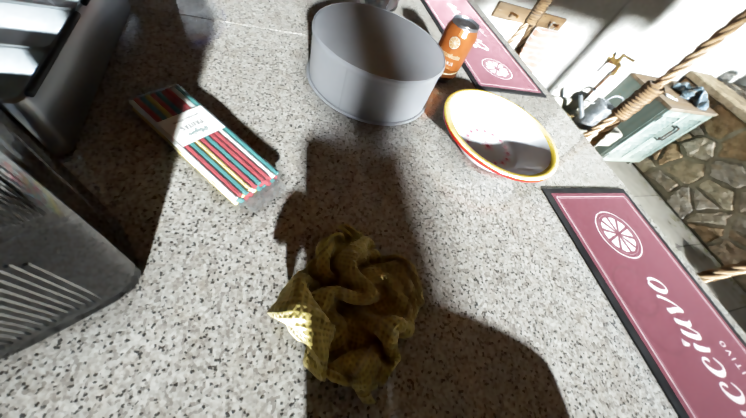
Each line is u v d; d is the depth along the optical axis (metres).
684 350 0.368
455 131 0.433
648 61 1.995
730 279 1.979
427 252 0.353
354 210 0.359
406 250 0.346
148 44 0.429
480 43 0.772
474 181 0.452
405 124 0.487
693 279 0.455
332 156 0.401
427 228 0.374
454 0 0.919
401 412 0.251
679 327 0.388
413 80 0.413
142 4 0.480
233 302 0.265
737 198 1.967
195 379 0.227
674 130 2.122
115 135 0.329
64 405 0.200
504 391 0.284
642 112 2.003
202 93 0.402
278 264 0.295
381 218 0.363
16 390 0.198
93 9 0.355
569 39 1.711
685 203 2.208
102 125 0.332
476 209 0.418
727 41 1.975
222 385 0.229
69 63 0.305
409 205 0.388
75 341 0.220
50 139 0.278
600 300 0.383
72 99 0.306
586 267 0.411
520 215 0.436
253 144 0.375
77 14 0.316
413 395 0.261
